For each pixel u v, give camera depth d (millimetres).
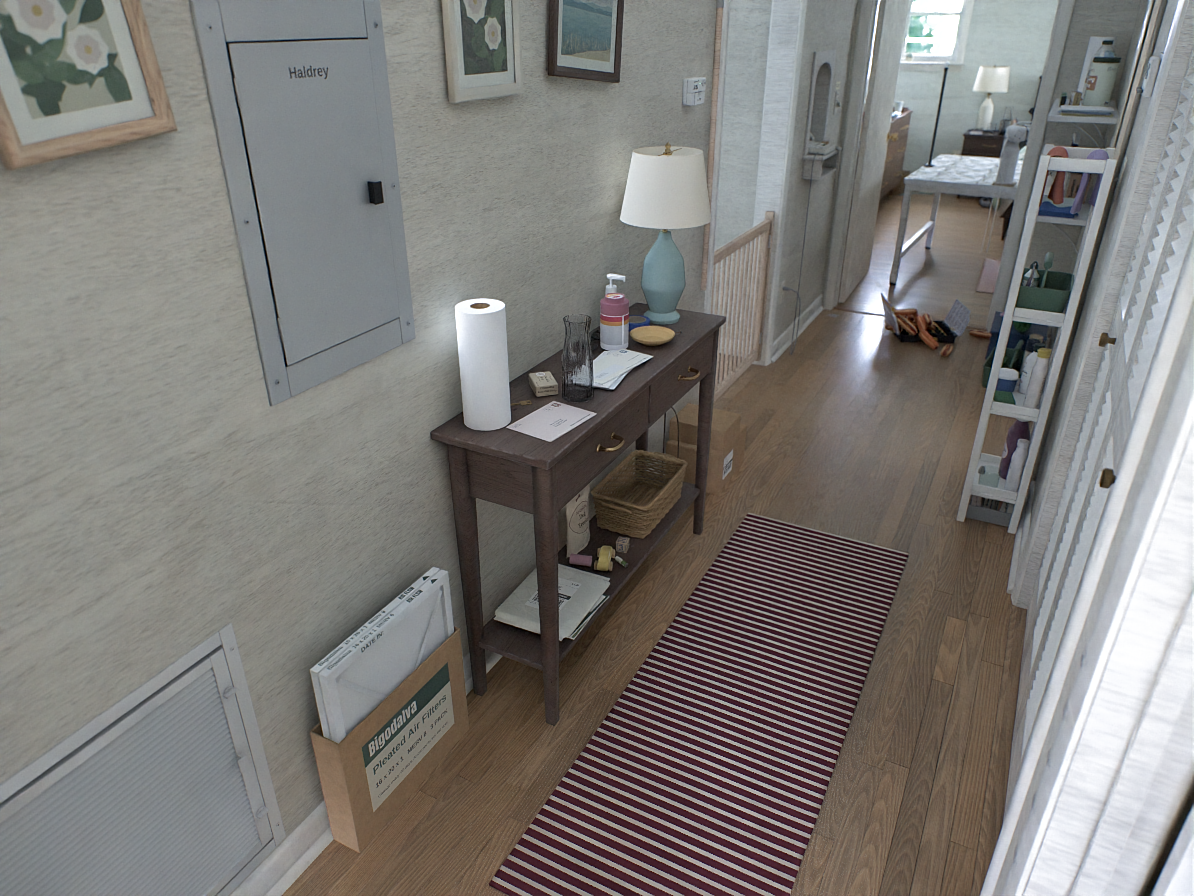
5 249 1051
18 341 1088
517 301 2134
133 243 1197
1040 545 2497
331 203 1496
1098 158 2453
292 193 1415
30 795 1233
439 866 1820
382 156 1588
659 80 2582
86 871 1355
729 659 2393
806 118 4107
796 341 4741
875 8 4521
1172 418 871
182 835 1518
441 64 1690
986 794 1984
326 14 1401
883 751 2100
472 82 1761
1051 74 4221
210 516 1422
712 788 1994
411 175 1682
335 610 1763
